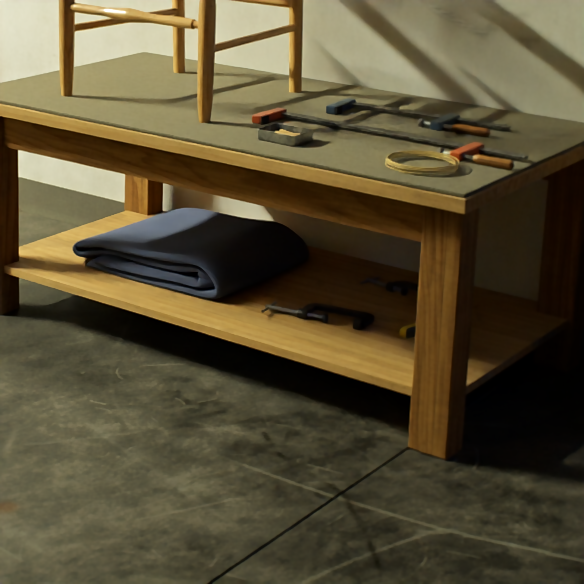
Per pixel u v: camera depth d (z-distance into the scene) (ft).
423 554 7.801
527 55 10.304
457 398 8.841
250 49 11.806
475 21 10.509
